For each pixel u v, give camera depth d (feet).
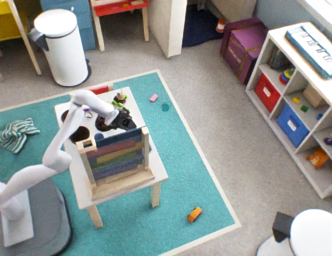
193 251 6.458
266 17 9.286
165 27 9.159
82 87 8.971
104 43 10.125
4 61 9.449
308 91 7.357
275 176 7.559
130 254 6.355
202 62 9.800
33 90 8.825
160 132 8.151
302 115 7.204
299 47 6.910
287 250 4.963
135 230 6.642
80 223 6.678
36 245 5.470
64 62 8.162
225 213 6.947
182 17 8.641
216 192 7.232
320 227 4.902
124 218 6.783
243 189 7.323
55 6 8.201
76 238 6.493
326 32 7.377
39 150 7.680
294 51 6.973
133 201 7.017
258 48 8.492
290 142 7.969
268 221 6.898
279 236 5.086
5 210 5.262
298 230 4.869
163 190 7.204
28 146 7.733
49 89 8.873
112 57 9.756
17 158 7.525
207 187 7.295
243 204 7.105
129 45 10.121
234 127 8.369
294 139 7.807
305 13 7.820
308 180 7.535
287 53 6.941
